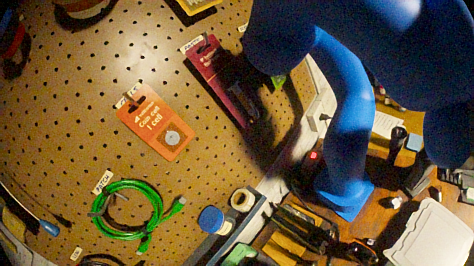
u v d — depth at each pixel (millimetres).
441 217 101
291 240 318
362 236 234
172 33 177
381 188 274
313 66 453
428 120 75
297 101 380
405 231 153
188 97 211
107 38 127
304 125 463
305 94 401
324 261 248
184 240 242
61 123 110
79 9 79
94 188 144
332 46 182
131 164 175
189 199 238
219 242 248
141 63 162
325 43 182
